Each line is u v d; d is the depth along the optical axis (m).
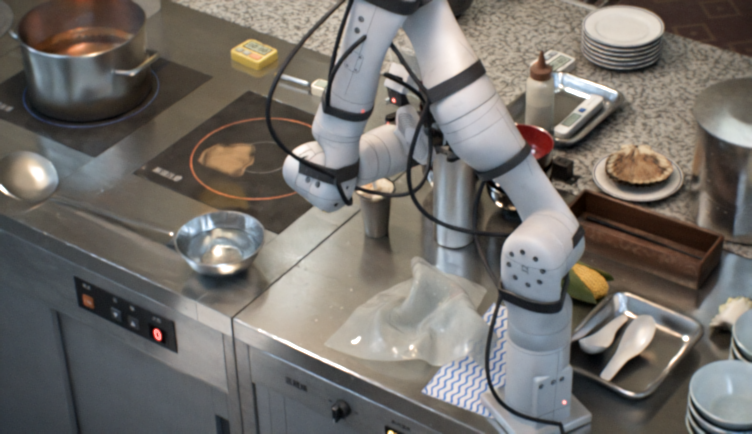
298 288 2.705
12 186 2.930
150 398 2.961
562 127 3.038
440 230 2.770
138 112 3.154
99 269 2.801
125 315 2.820
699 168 2.761
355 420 2.587
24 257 2.924
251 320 2.641
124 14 3.239
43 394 3.140
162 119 3.132
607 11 3.300
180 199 2.918
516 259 2.243
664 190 2.882
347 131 2.260
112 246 2.810
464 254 2.769
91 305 2.862
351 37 2.186
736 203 2.727
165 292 2.719
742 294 2.665
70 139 3.083
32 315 3.018
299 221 2.856
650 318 2.562
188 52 3.334
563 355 2.344
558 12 3.431
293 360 2.604
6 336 3.113
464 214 2.743
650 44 3.209
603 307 2.603
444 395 2.483
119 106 3.132
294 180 2.320
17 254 2.933
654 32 3.228
